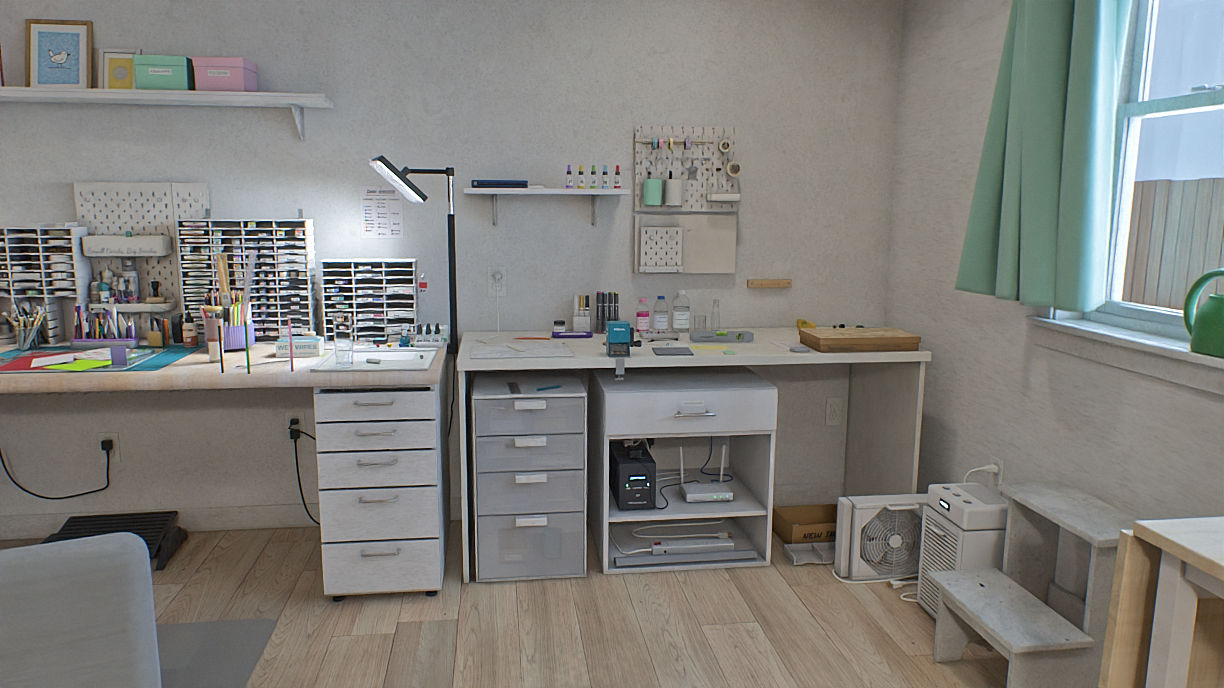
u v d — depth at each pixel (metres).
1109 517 2.087
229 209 3.075
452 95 3.113
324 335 3.036
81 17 2.909
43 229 2.885
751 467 3.120
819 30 3.253
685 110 3.235
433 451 2.610
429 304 3.227
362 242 3.157
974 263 2.529
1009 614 2.114
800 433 3.517
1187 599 1.350
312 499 3.291
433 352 2.819
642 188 3.238
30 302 2.988
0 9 2.873
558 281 3.278
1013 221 2.320
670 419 2.817
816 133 3.318
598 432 2.973
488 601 2.696
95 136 2.976
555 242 3.252
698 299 3.365
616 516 2.883
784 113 3.288
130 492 3.194
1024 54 2.250
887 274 3.453
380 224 3.151
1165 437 2.028
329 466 2.575
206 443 3.202
